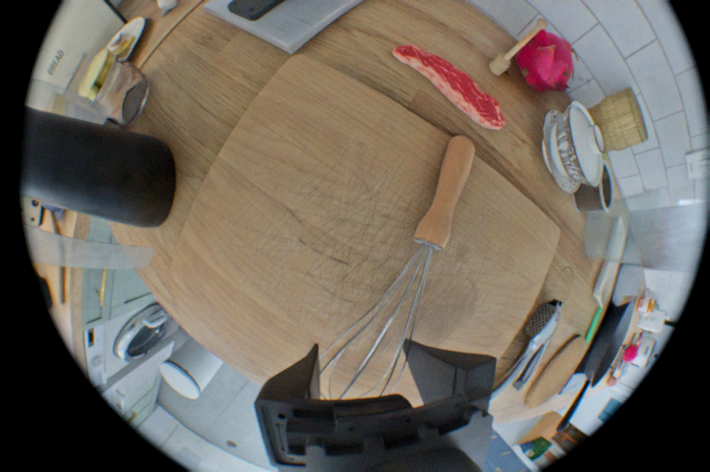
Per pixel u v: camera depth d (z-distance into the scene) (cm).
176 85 17.8
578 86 22.7
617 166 24.1
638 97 12.0
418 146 17.3
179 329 76.6
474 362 6.6
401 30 22.1
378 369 13.4
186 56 18.6
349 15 21.8
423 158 17.2
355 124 17.0
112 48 15.9
